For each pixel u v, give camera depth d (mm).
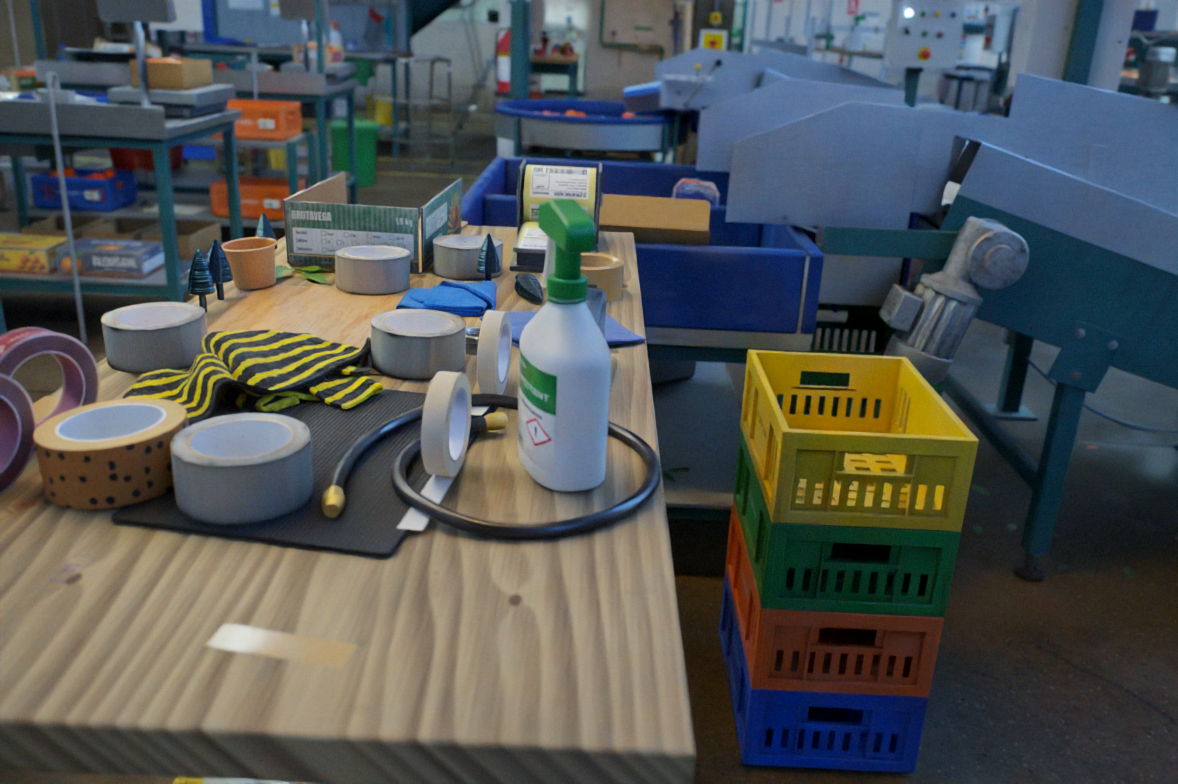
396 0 8830
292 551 725
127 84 5326
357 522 759
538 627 649
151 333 1035
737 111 2846
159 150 3438
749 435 1855
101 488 758
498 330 993
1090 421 3423
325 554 723
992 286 2046
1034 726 1895
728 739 1822
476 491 829
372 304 1327
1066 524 2689
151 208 5298
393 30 8911
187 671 591
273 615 649
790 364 1896
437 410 794
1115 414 3498
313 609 657
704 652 2070
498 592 686
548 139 4944
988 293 2156
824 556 1608
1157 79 5903
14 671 584
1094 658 2113
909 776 1753
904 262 2212
